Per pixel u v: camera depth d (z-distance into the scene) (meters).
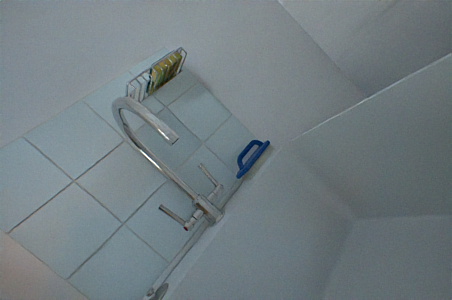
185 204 0.666
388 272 0.527
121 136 0.652
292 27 1.079
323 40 1.092
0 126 0.558
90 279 0.538
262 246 0.595
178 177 0.622
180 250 0.631
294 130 0.913
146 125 0.684
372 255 0.588
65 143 0.591
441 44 0.866
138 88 0.703
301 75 1.014
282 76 0.967
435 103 0.404
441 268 0.458
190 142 0.723
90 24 0.709
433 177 0.487
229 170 0.749
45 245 0.524
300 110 0.955
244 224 0.596
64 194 0.562
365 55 1.031
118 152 0.634
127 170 0.631
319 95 1.025
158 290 0.545
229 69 0.870
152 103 0.709
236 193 0.704
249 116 0.847
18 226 0.515
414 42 0.905
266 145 0.737
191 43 0.835
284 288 0.581
